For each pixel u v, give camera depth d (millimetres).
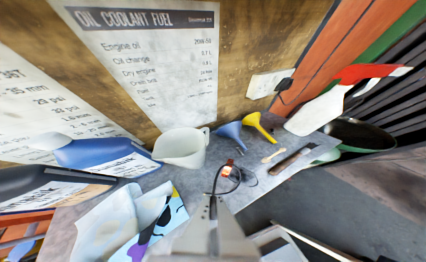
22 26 100
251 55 235
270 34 215
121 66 153
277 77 292
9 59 110
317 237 727
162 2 124
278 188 978
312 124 328
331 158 649
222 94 292
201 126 373
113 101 185
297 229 762
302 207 859
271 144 364
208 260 52
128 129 246
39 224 470
